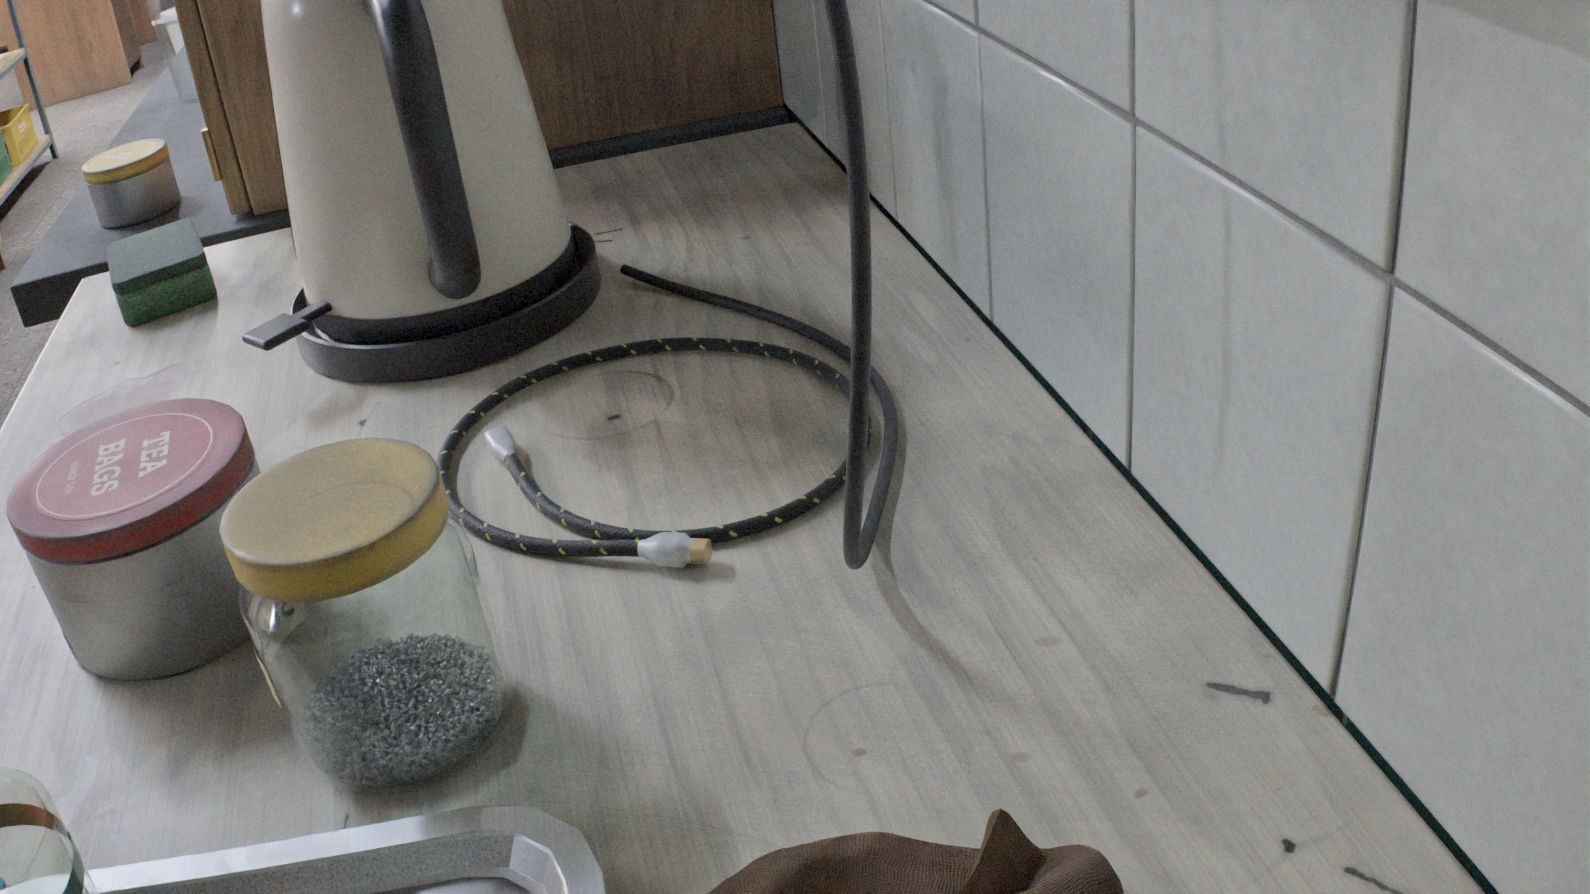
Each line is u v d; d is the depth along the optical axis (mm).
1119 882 358
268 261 872
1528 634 312
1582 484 282
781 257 775
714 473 581
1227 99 401
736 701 454
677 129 1009
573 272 752
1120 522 519
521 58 959
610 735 445
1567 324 276
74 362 768
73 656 508
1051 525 522
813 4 875
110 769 447
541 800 421
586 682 469
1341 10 331
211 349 757
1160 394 499
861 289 389
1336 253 364
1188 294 458
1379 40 319
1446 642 348
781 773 422
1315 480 402
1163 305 479
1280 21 361
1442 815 363
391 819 418
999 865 364
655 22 972
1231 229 418
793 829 401
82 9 5359
